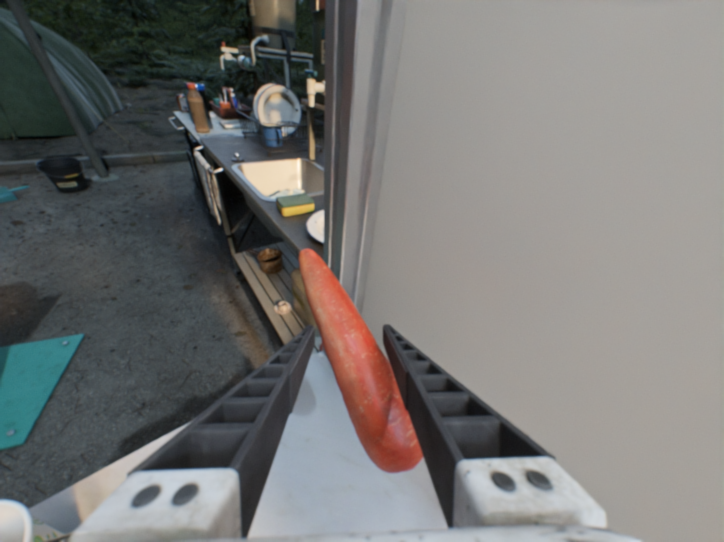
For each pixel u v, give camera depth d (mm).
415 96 185
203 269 1775
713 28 87
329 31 178
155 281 1642
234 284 1689
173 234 2067
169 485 53
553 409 176
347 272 286
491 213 168
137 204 2390
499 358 198
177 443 66
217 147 1159
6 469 882
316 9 777
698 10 88
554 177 135
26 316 1355
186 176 3011
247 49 1411
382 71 184
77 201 2329
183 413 1068
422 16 164
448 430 73
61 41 4214
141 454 296
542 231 147
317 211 705
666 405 128
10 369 1128
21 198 2278
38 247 1791
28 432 960
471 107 157
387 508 280
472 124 160
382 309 310
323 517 270
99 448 949
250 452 64
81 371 1162
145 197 2511
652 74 100
